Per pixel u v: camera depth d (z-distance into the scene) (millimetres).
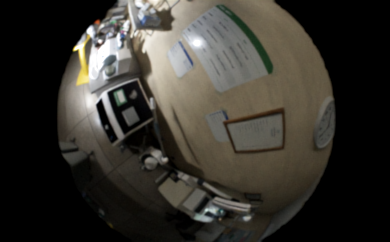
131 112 580
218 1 124
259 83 281
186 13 240
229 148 542
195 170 1093
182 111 642
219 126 508
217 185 987
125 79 629
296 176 226
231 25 204
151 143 1311
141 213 724
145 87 831
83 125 538
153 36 439
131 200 768
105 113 447
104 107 440
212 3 146
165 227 791
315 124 113
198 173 1096
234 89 361
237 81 335
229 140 510
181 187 1110
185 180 731
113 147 935
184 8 216
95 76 343
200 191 967
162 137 1144
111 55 328
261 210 791
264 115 312
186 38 345
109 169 751
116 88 506
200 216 872
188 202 825
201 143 693
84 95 562
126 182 886
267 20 90
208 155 721
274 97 261
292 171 261
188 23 283
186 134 757
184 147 906
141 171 1163
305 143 181
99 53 287
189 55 397
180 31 333
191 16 247
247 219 953
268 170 408
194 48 359
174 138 942
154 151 738
